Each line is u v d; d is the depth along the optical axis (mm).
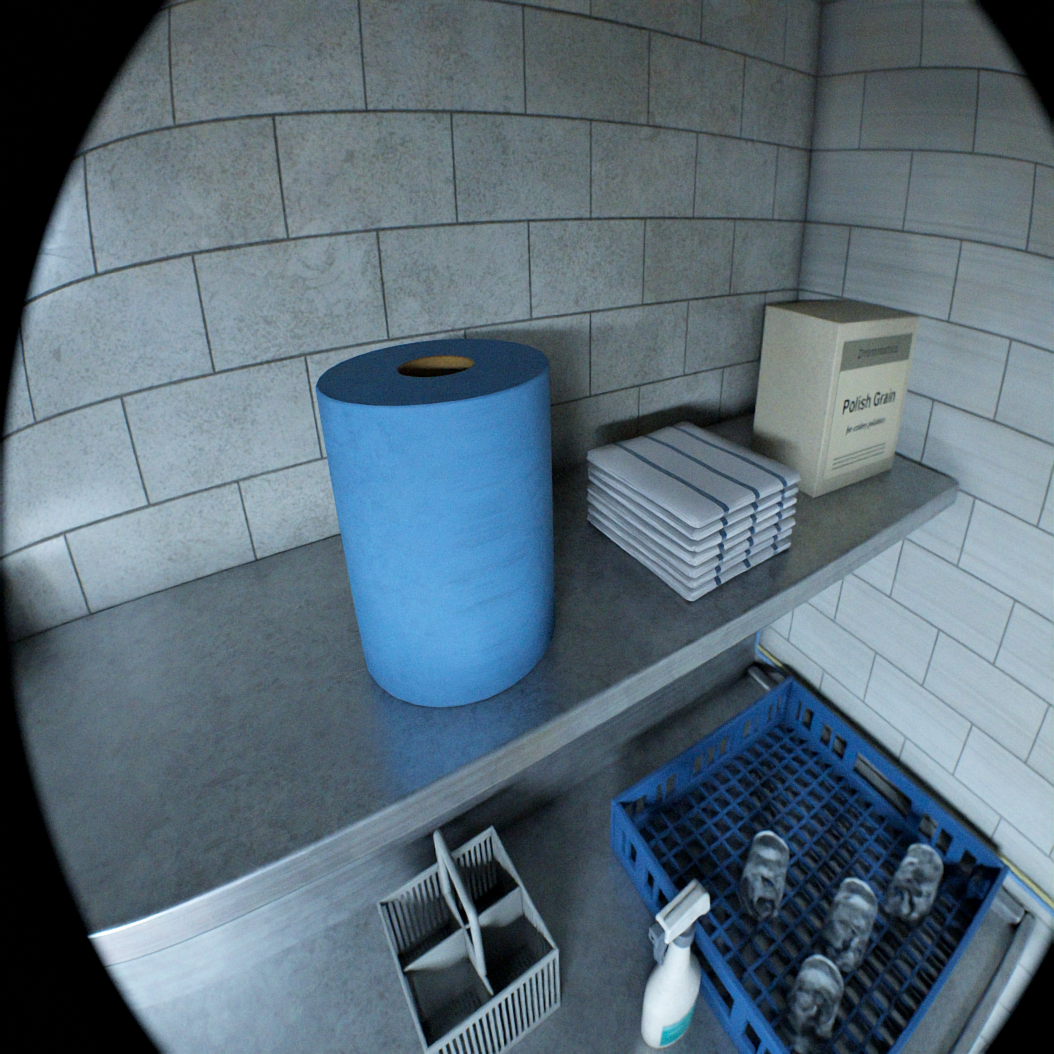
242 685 434
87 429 465
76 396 451
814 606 1082
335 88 500
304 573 575
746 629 520
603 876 885
